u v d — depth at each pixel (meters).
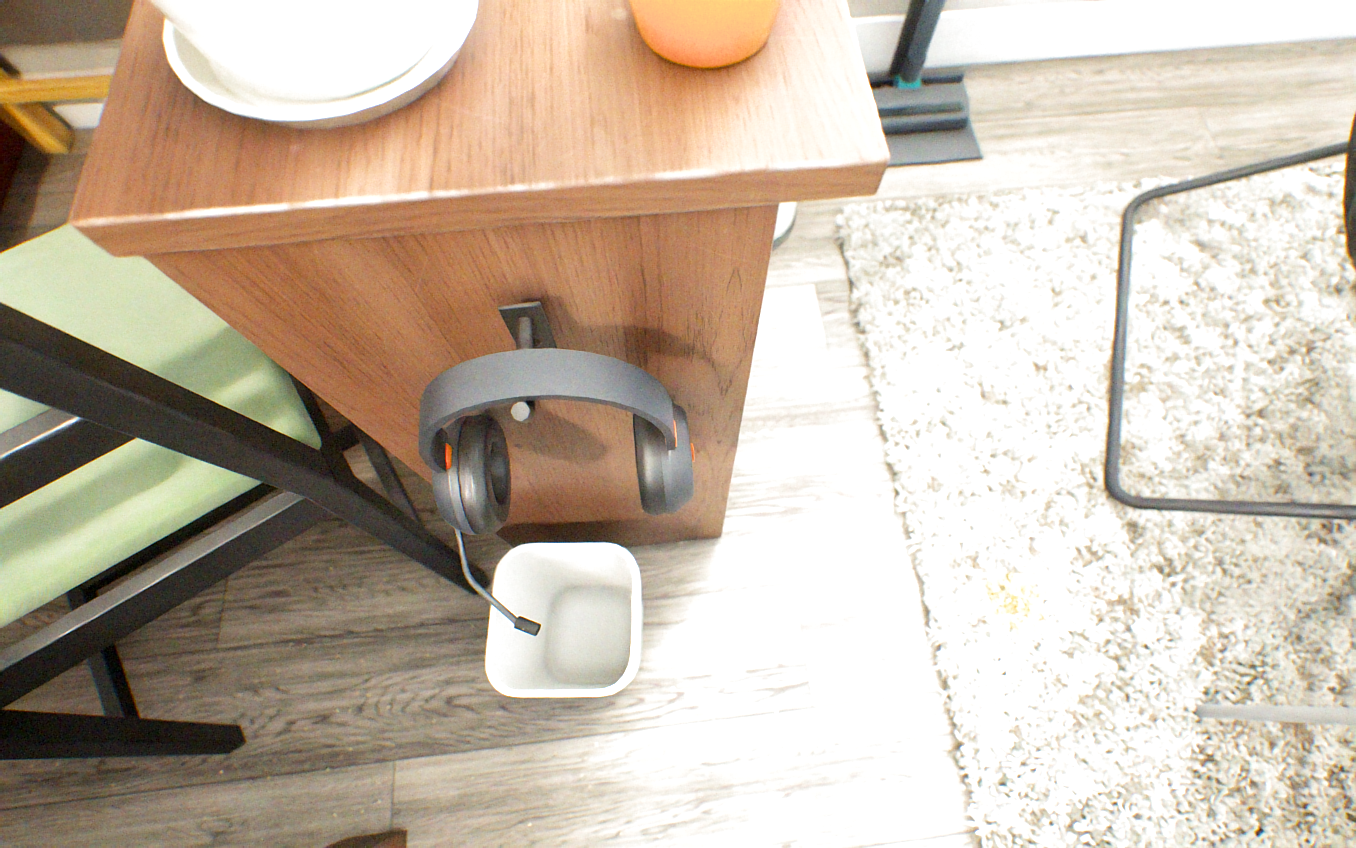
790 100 0.302
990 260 1.227
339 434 0.887
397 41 0.279
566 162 0.287
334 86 0.280
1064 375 1.140
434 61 0.301
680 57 0.301
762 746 0.927
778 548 1.032
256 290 0.343
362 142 0.289
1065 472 1.068
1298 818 0.891
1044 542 1.024
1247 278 1.214
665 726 0.935
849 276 1.207
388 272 0.342
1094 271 1.218
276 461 0.513
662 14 0.280
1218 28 1.419
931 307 1.184
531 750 0.921
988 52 1.408
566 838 0.882
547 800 0.898
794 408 1.122
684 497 0.466
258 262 0.323
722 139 0.293
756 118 0.298
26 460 0.369
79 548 0.552
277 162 0.284
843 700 0.951
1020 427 1.101
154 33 0.312
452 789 0.902
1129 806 0.898
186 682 0.947
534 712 0.939
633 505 0.808
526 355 0.347
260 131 0.291
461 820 0.888
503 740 0.925
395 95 0.281
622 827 0.888
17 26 1.147
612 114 0.297
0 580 0.541
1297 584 1.006
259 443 0.490
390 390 0.461
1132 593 1.003
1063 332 1.171
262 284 0.339
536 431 0.559
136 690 0.942
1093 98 1.400
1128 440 1.093
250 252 0.316
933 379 1.125
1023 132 1.362
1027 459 1.079
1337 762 0.915
